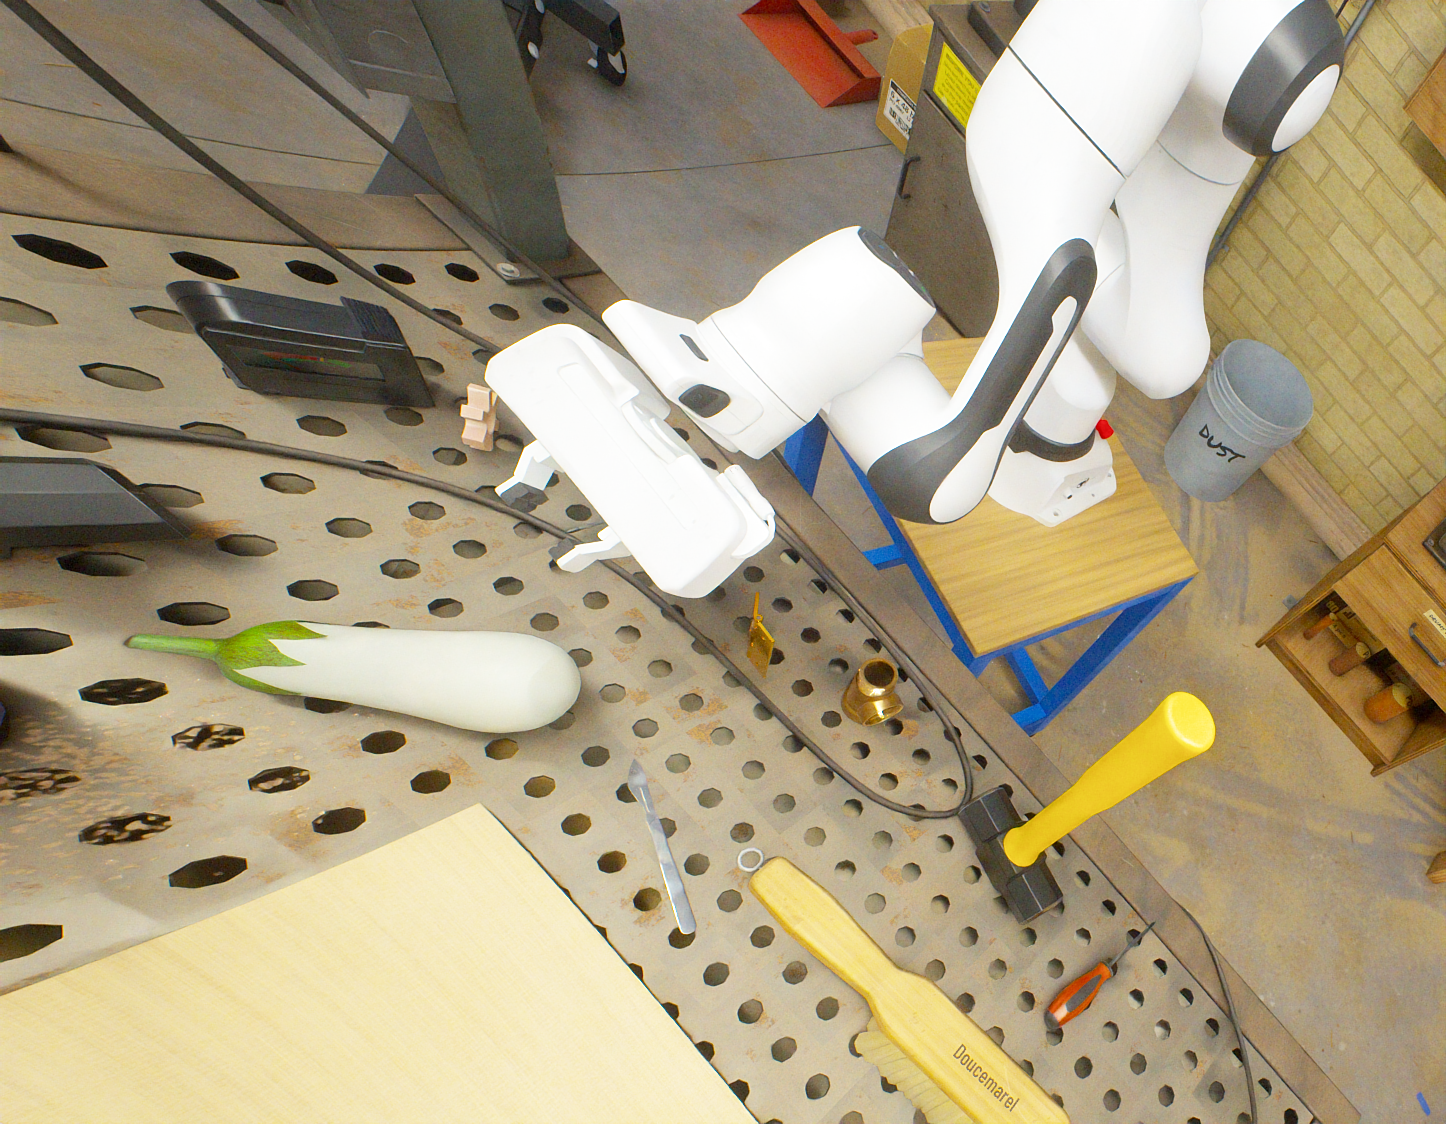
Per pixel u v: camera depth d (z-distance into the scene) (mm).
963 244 2019
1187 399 2614
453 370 776
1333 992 1963
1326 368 2372
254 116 1680
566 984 615
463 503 732
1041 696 1750
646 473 596
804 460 1261
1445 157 1838
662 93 2113
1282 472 2607
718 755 740
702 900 690
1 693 607
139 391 691
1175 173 776
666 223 1961
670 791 711
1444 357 2172
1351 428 2423
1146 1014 829
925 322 634
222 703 627
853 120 2400
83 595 633
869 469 666
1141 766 563
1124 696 2024
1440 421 2264
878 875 762
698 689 755
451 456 838
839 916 662
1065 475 1133
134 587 641
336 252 720
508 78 733
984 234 1966
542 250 843
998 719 882
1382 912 2133
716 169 2095
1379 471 2442
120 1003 555
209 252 748
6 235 712
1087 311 920
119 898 583
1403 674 2360
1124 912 861
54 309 699
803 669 807
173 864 592
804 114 2316
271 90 1712
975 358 636
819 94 2371
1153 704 2056
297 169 1665
